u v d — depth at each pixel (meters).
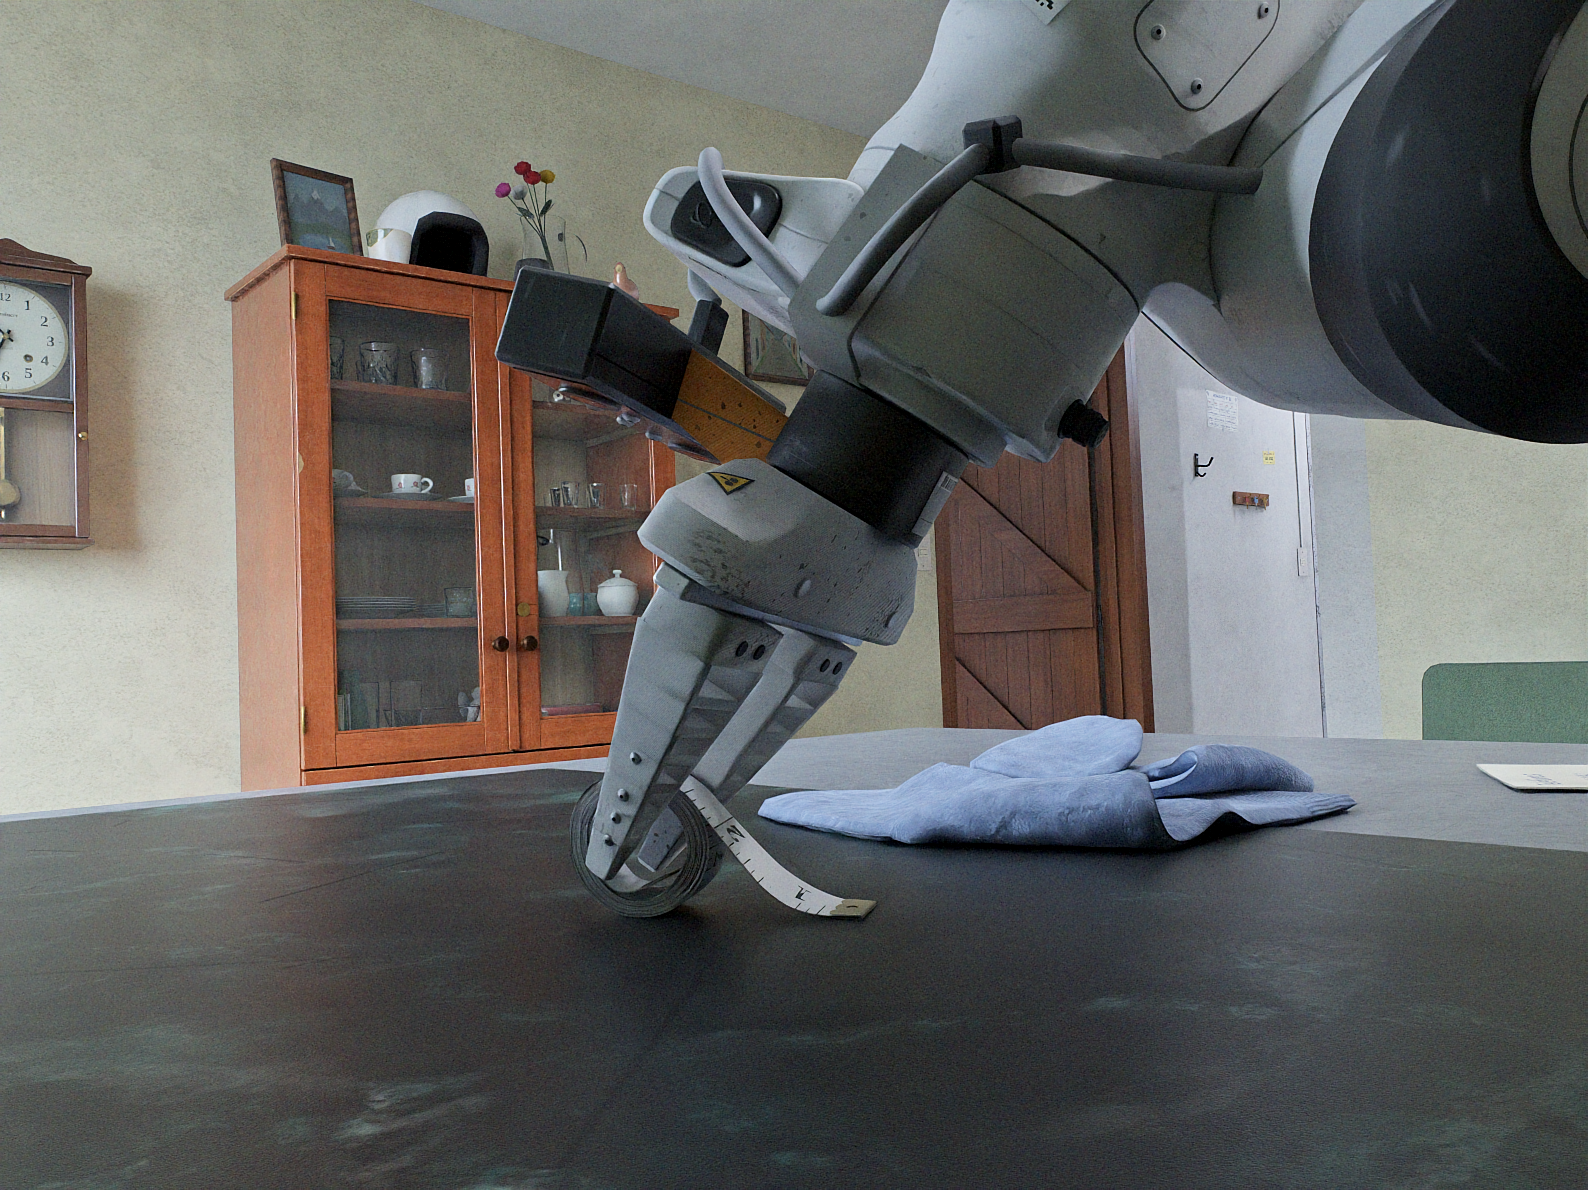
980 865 0.434
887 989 0.281
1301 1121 0.196
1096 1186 0.175
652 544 0.309
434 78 3.067
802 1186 0.179
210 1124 0.213
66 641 2.509
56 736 2.489
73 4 2.584
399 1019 0.272
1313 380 0.333
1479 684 2.932
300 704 2.414
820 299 0.322
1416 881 0.377
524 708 2.691
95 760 2.528
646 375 0.358
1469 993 0.260
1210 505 5.017
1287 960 0.292
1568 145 0.243
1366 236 0.267
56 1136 0.210
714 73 3.482
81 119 2.580
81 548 2.496
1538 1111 0.196
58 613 2.503
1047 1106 0.206
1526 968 0.277
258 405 2.589
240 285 2.627
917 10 3.181
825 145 3.849
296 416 2.430
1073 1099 0.209
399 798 0.731
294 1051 0.252
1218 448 5.075
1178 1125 0.196
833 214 0.338
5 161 2.492
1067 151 0.310
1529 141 0.245
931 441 0.346
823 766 0.858
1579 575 3.018
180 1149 0.202
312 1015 0.278
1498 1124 0.191
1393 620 3.350
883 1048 0.239
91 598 2.541
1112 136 0.322
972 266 0.320
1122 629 4.727
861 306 0.319
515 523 2.703
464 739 2.603
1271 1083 0.213
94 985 0.312
